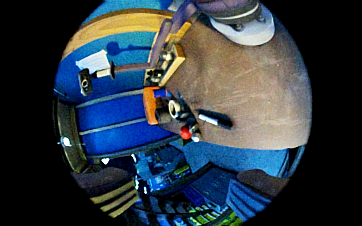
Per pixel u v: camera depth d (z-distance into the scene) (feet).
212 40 0.595
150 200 2.064
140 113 3.488
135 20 0.436
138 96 3.552
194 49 0.834
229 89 0.615
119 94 2.853
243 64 0.445
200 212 1.834
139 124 3.380
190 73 1.009
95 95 2.198
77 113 1.550
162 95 1.803
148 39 1.191
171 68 1.211
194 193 2.583
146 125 3.536
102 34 0.329
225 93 0.658
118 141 2.713
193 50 0.853
